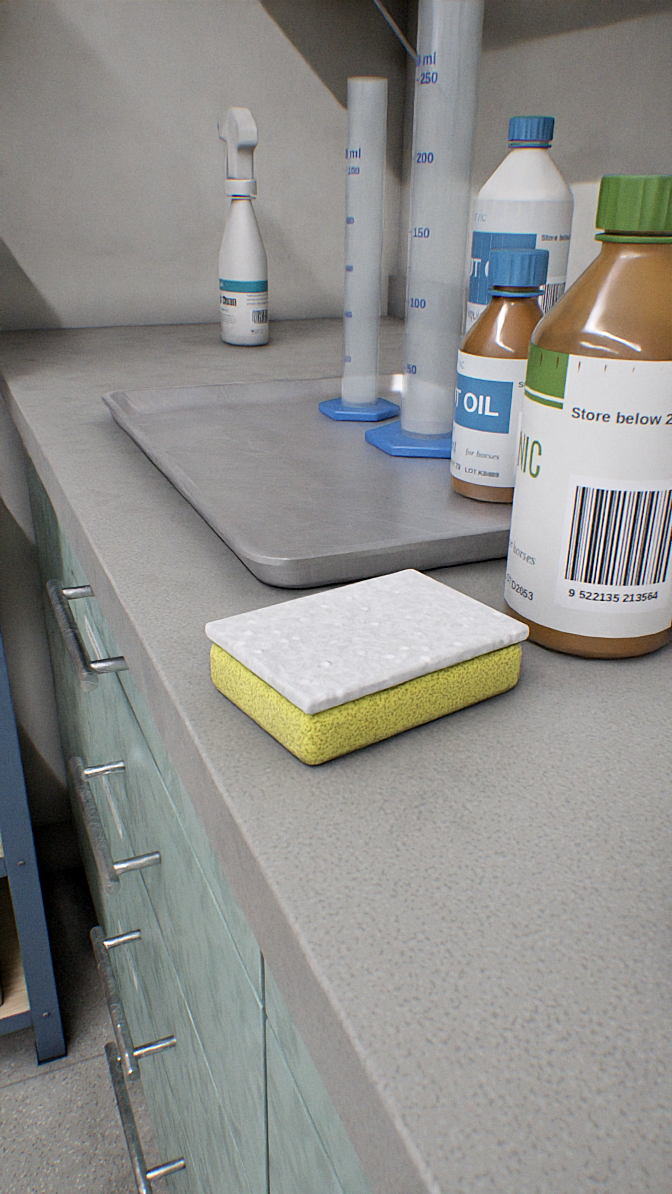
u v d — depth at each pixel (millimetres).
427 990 218
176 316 1291
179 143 1207
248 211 1063
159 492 572
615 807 284
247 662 314
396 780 295
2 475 1280
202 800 318
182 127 1201
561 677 360
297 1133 410
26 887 1107
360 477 595
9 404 899
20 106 1120
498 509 539
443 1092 193
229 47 1186
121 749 780
